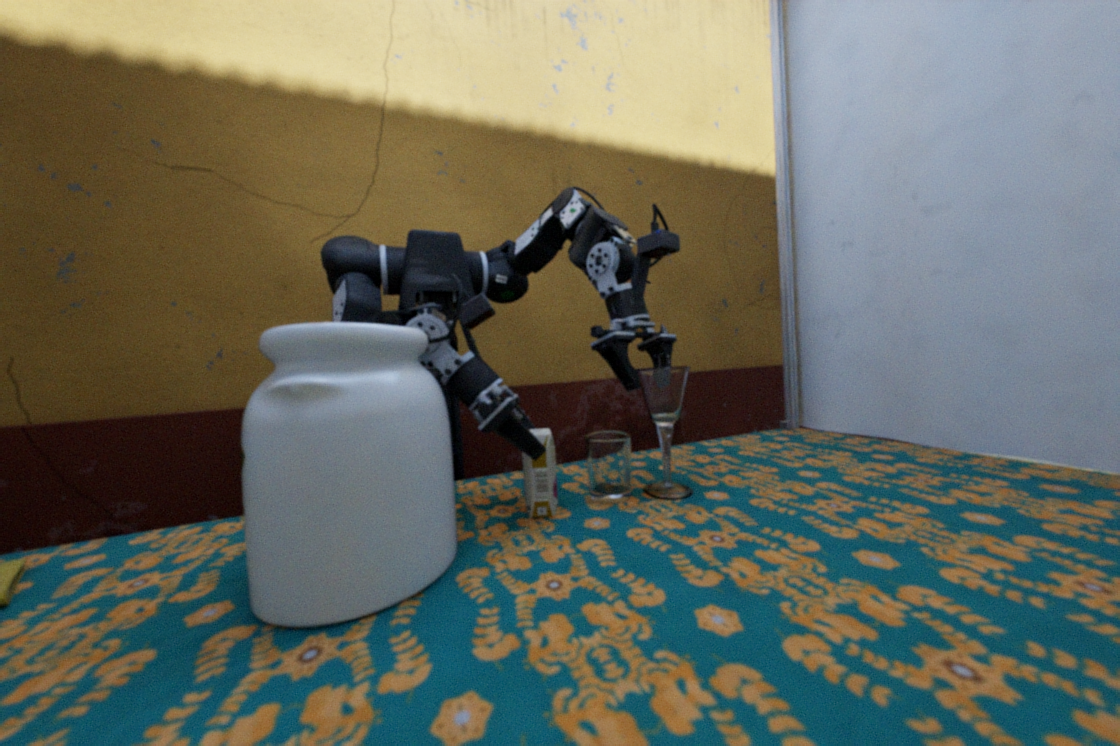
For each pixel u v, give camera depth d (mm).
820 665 222
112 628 294
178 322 878
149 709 219
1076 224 517
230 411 898
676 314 1413
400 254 731
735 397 1498
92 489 810
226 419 896
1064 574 293
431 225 1086
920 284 670
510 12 1170
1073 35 510
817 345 845
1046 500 425
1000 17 570
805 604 276
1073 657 218
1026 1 548
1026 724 182
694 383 1421
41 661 262
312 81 975
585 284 1271
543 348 1216
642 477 588
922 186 659
